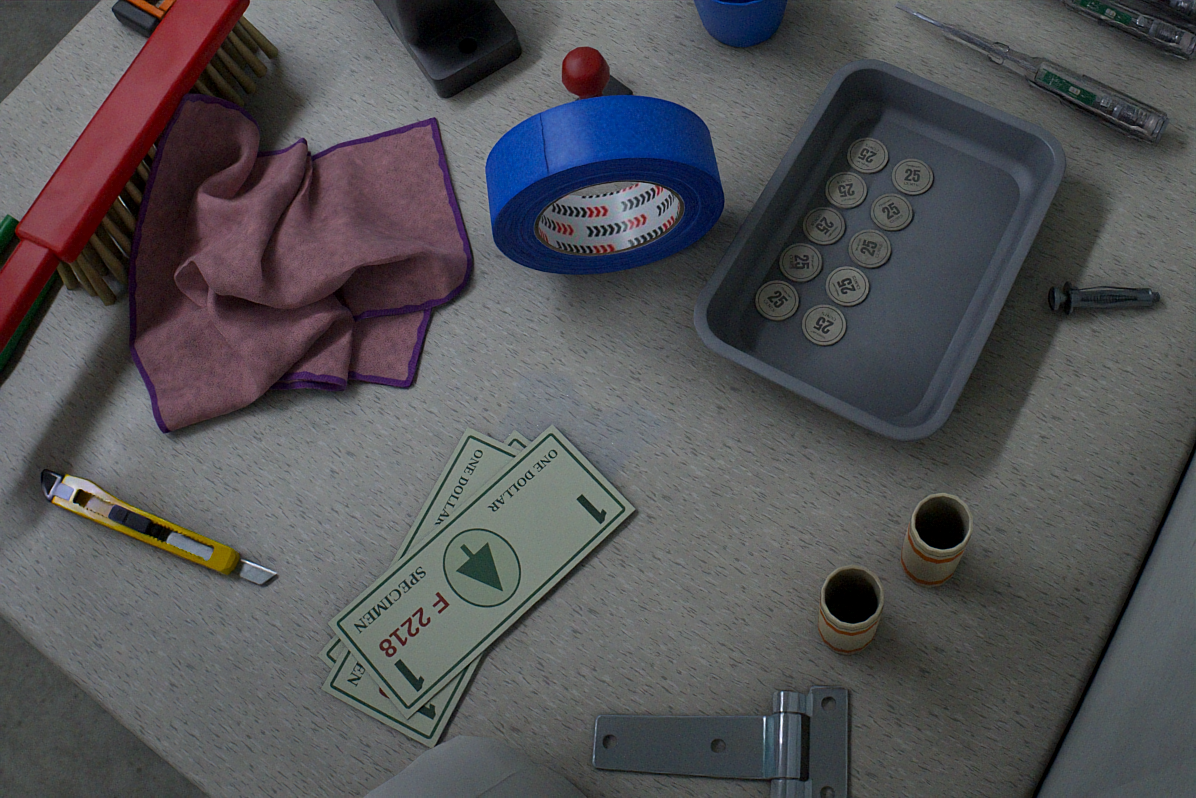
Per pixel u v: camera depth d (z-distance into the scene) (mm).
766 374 684
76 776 1346
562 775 595
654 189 751
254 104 834
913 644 630
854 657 627
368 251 725
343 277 719
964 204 775
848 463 688
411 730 606
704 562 659
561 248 726
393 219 778
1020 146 778
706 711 613
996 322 734
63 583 650
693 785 592
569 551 660
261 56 856
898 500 675
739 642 634
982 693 614
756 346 726
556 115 679
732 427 702
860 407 702
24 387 718
